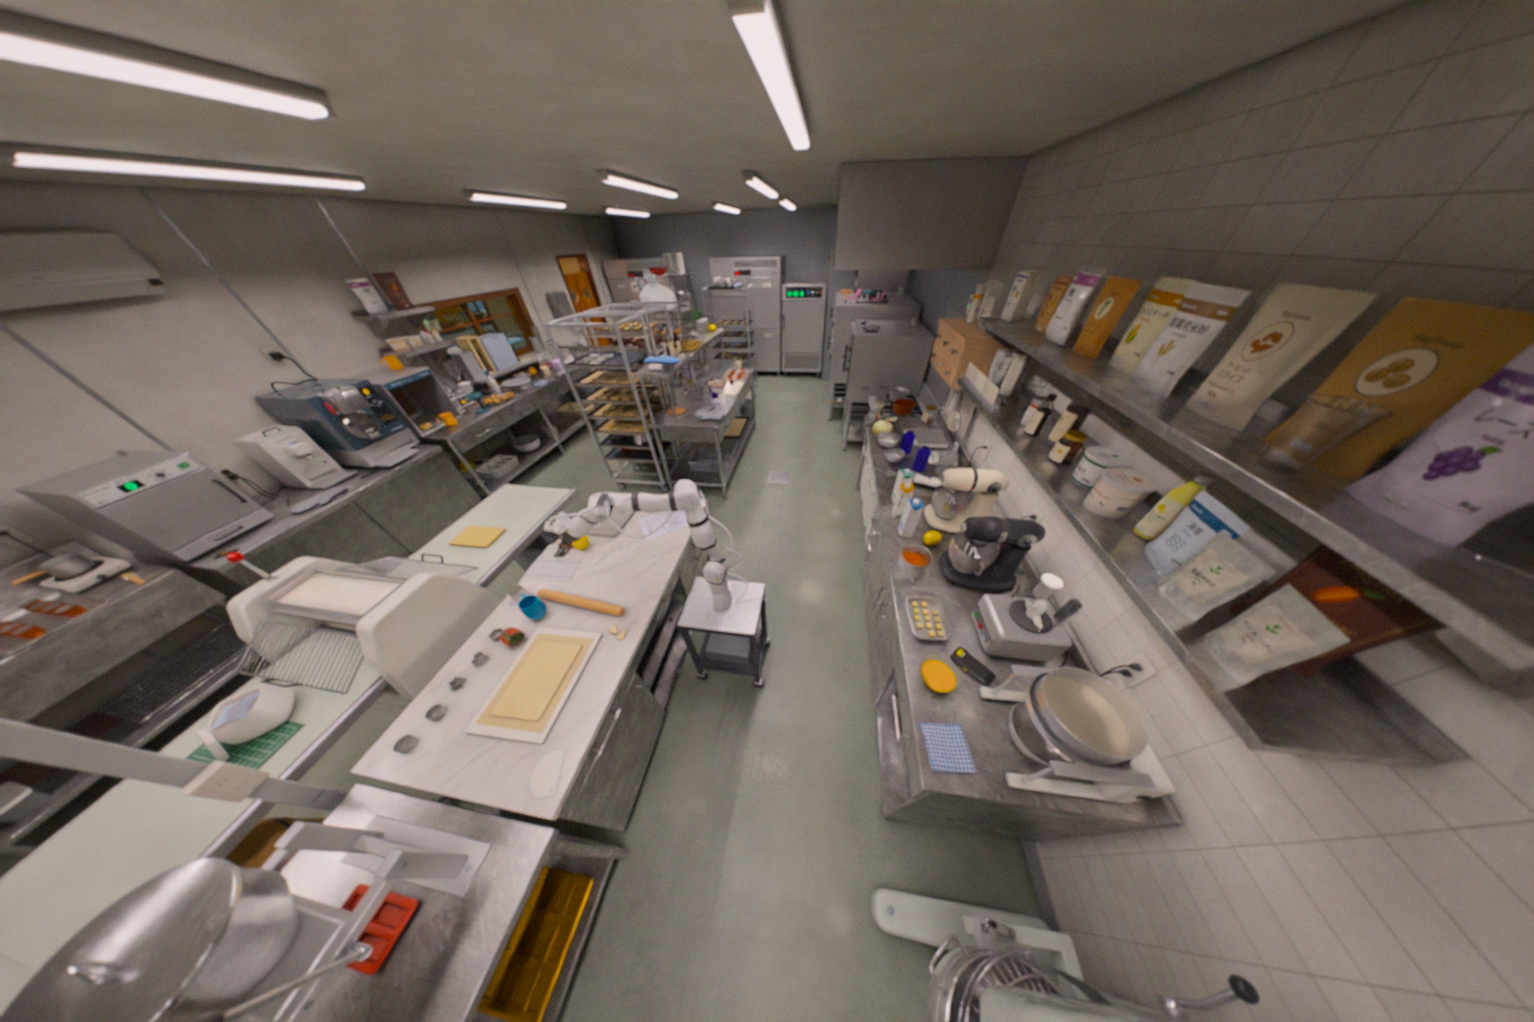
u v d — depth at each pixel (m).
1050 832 1.191
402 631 1.232
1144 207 1.142
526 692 1.208
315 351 2.546
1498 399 0.423
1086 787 0.954
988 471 1.679
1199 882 0.821
